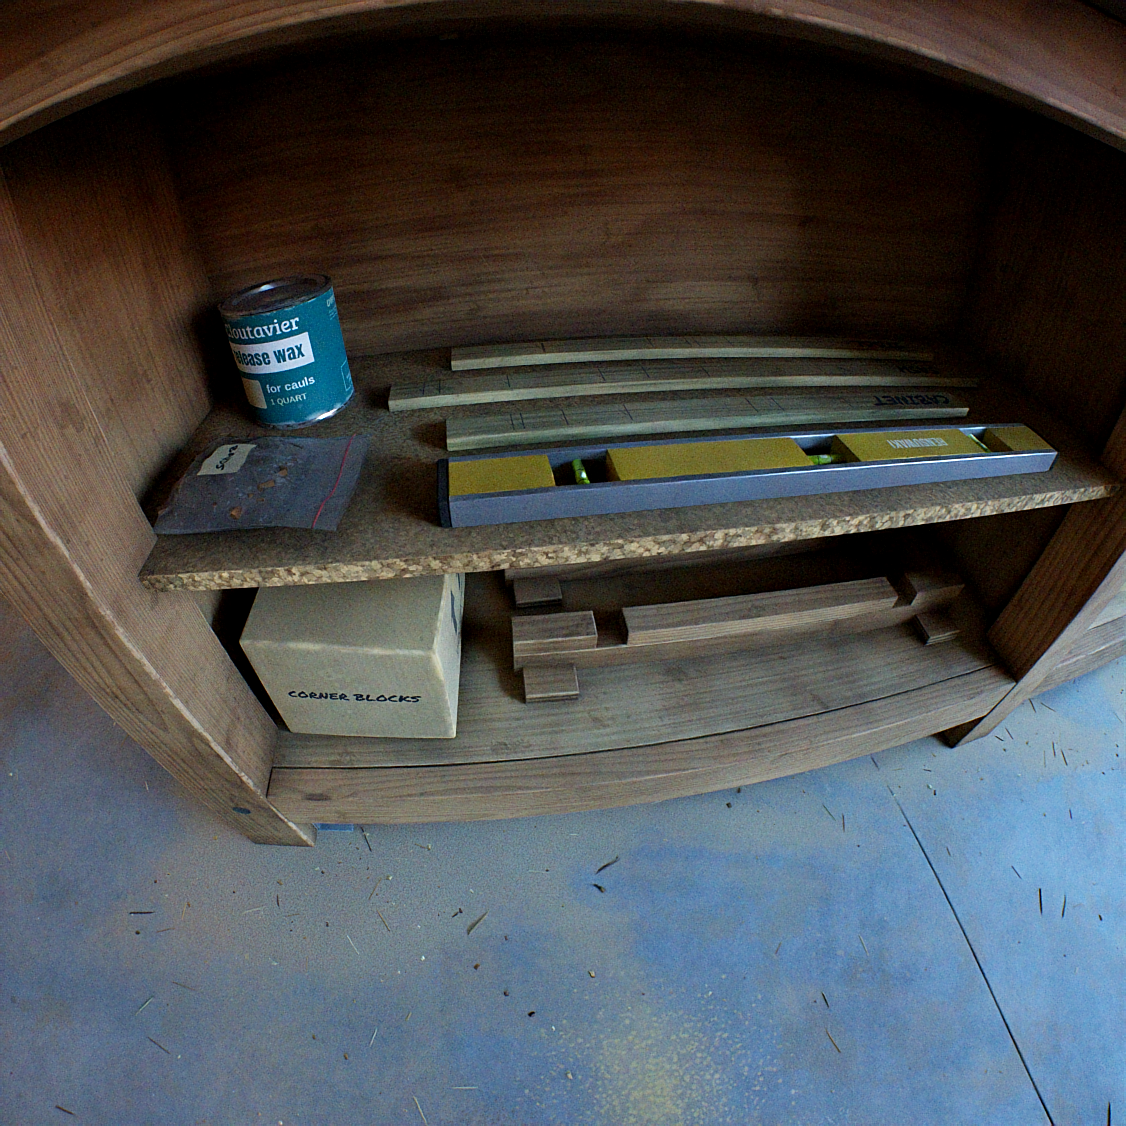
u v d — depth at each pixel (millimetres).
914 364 503
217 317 579
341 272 559
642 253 551
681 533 343
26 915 512
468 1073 403
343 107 446
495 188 507
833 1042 355
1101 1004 250
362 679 496
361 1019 455
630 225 531
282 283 497
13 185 250
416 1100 379
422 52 414
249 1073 395
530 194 511
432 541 359
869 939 436
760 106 436
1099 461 354
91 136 321
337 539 369
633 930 513
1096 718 538
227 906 559
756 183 492
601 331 613
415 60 419
